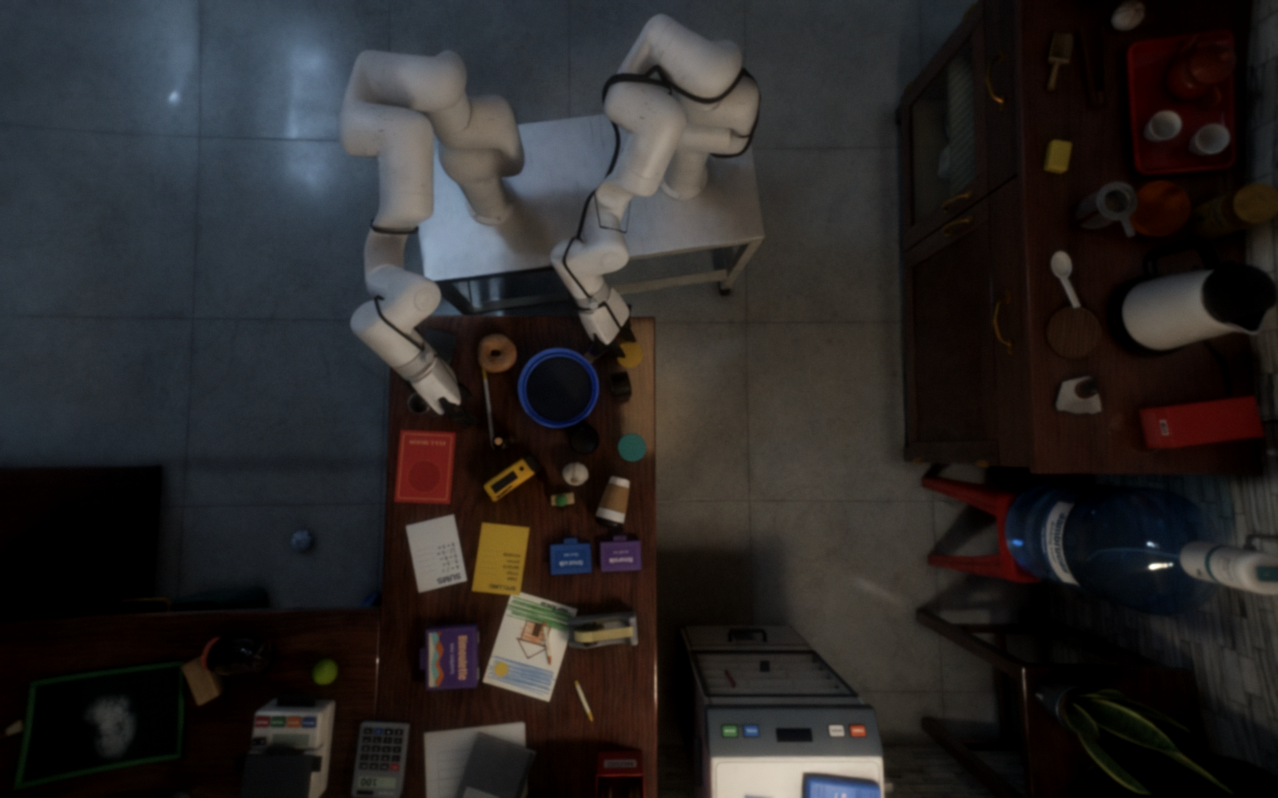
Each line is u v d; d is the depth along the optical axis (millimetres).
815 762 1506
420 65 1192
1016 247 1695
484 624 1579
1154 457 1600
